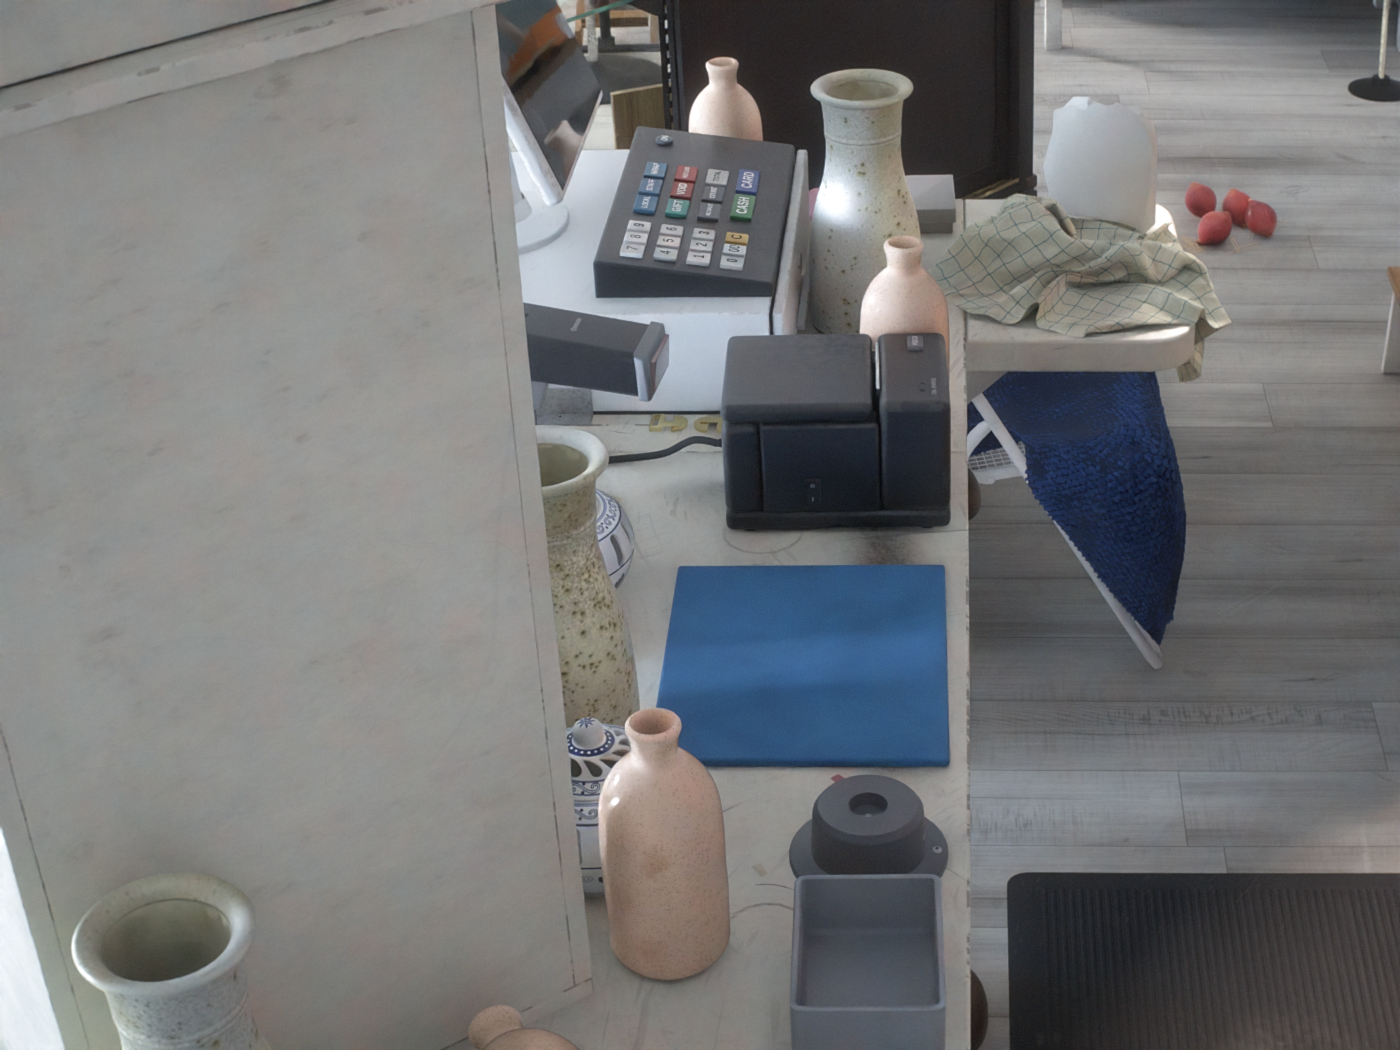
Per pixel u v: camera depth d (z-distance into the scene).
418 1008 1.398
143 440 1.131
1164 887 3.181
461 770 1.340
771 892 1.563
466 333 1.218
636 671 1.800
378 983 1.371
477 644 1.309
